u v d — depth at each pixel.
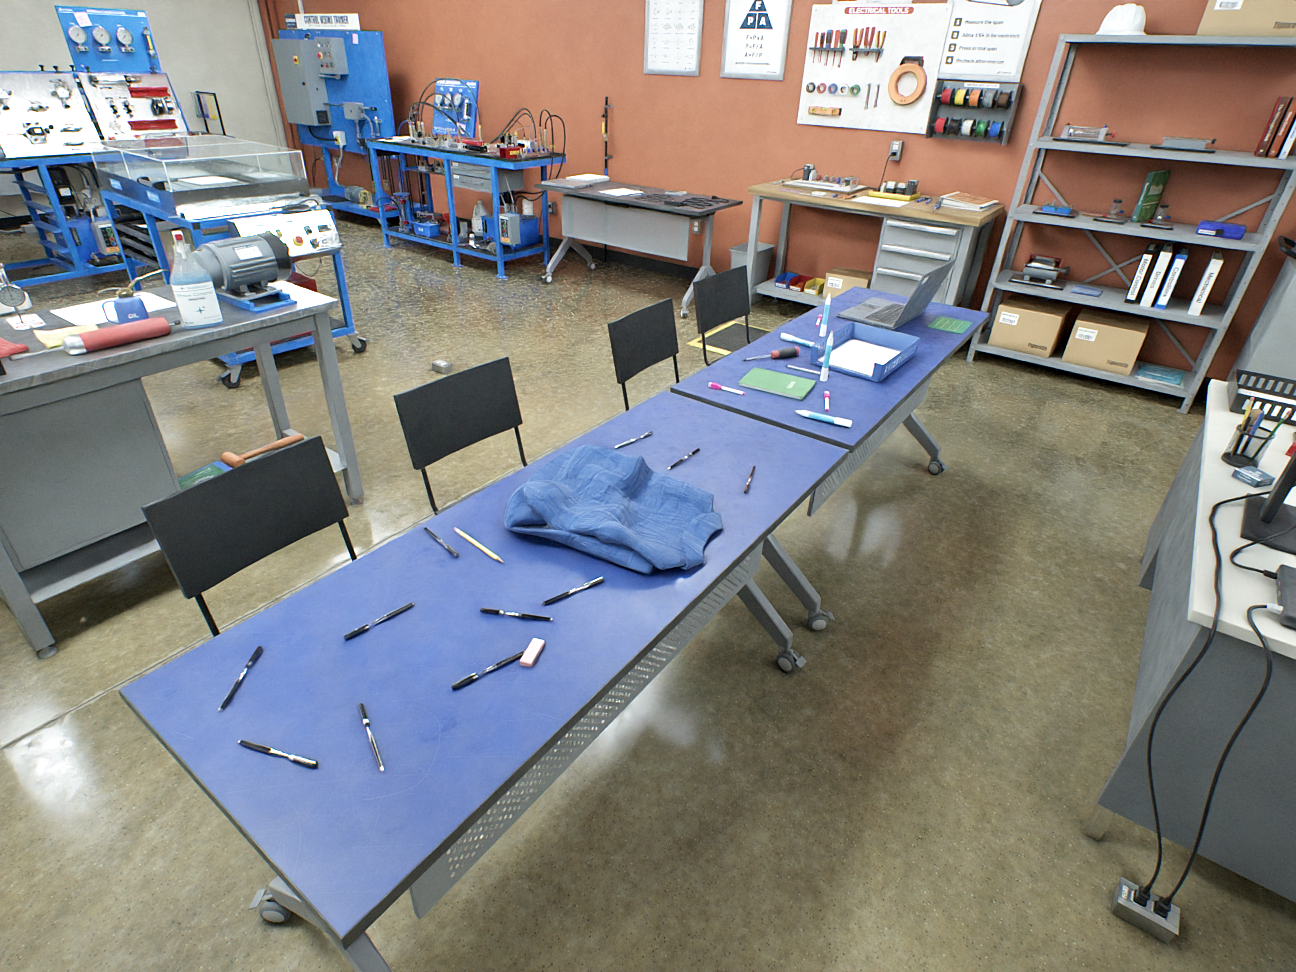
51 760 1.838
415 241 6.898
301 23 7.050
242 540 1.626
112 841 1.658
